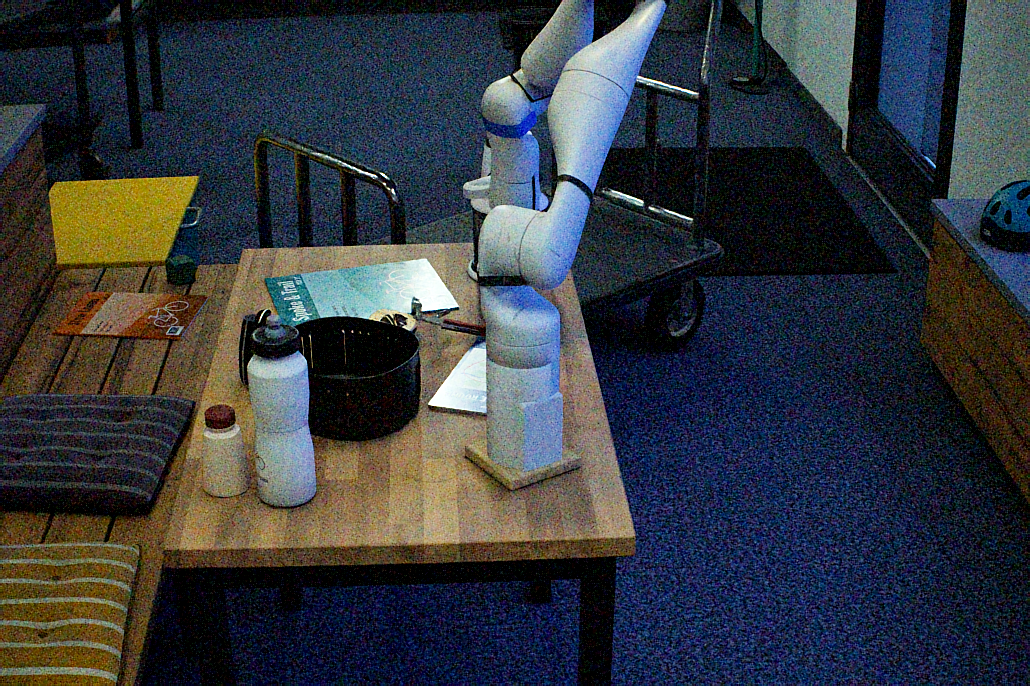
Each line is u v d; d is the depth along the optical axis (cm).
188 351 289.3
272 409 176.8
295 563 176.6
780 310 417.4
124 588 210.3
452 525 180.0
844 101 545.8
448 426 202.4
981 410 337.3
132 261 333.9
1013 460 317.6
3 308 282.1
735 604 290.4
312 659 273.9
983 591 292.8
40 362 284.6
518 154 213.1
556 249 175.9
